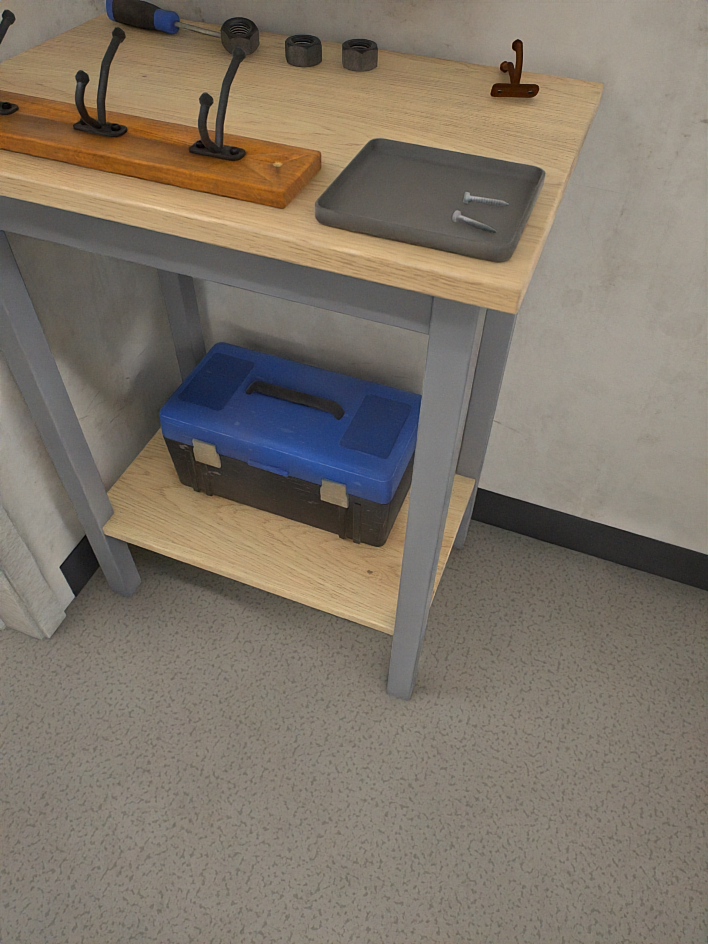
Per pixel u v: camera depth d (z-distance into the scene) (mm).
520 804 1098
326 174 647
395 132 711
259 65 828
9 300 837
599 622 1315
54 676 1224
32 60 825
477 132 715
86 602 1323
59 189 626
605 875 1034
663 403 1105
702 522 1250
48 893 1005
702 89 793
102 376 1216
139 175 629
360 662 1252
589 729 1179
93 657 1249
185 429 1104
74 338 1118
